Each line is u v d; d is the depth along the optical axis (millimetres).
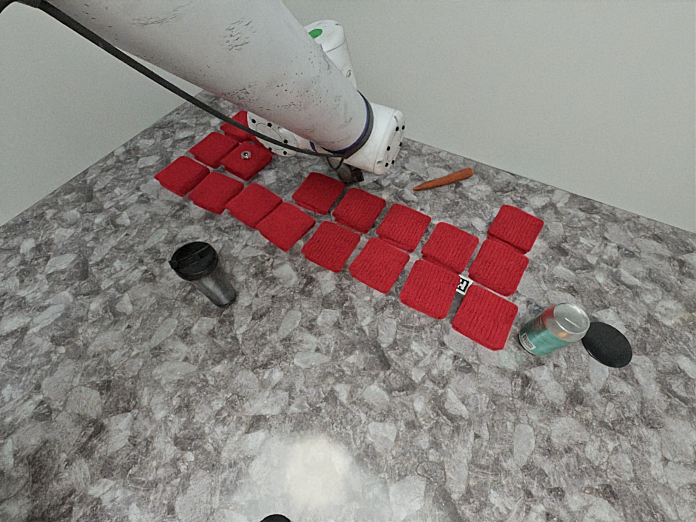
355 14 743
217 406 535
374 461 491
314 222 727
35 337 604
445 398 540
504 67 672
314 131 339
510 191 808
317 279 670
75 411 532
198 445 504
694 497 464
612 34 554
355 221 719
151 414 529
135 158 888
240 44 193
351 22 761
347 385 552
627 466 485
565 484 473
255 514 456
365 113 406
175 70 193
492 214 766
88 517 456
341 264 656
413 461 490
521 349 585
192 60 184
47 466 490
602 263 687
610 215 762
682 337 596
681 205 700
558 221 753
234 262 695
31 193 781
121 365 574
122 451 500
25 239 733
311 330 608
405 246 702
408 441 505
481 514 455
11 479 481
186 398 543
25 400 542
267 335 603
